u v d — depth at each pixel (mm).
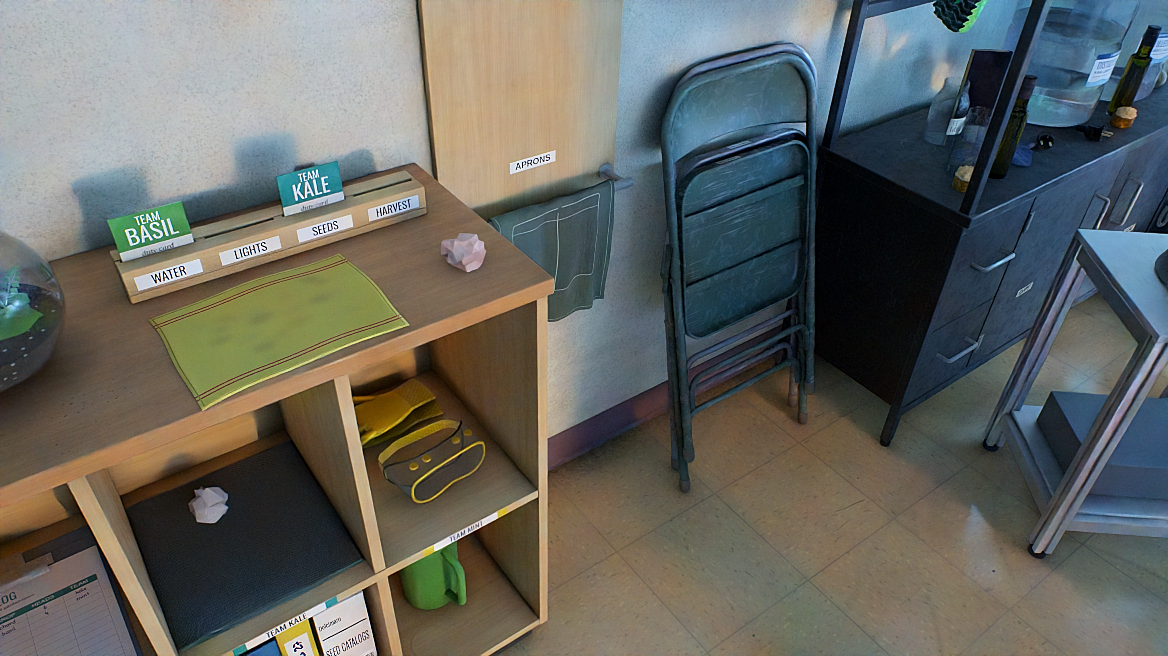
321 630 1323
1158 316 1552
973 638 1741
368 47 1244
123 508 1316
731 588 1822
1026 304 2263
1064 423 1927
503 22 1338
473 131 1412
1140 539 1961
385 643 1408
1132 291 1616
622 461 2112
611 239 1626
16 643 1144
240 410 935
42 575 1231
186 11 1074
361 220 1194
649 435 2188
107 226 1153
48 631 1160
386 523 1330
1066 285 1849
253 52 1149
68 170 1088
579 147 1574
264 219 1142
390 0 1227
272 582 1233
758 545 1916
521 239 1501
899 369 2049
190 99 1132
